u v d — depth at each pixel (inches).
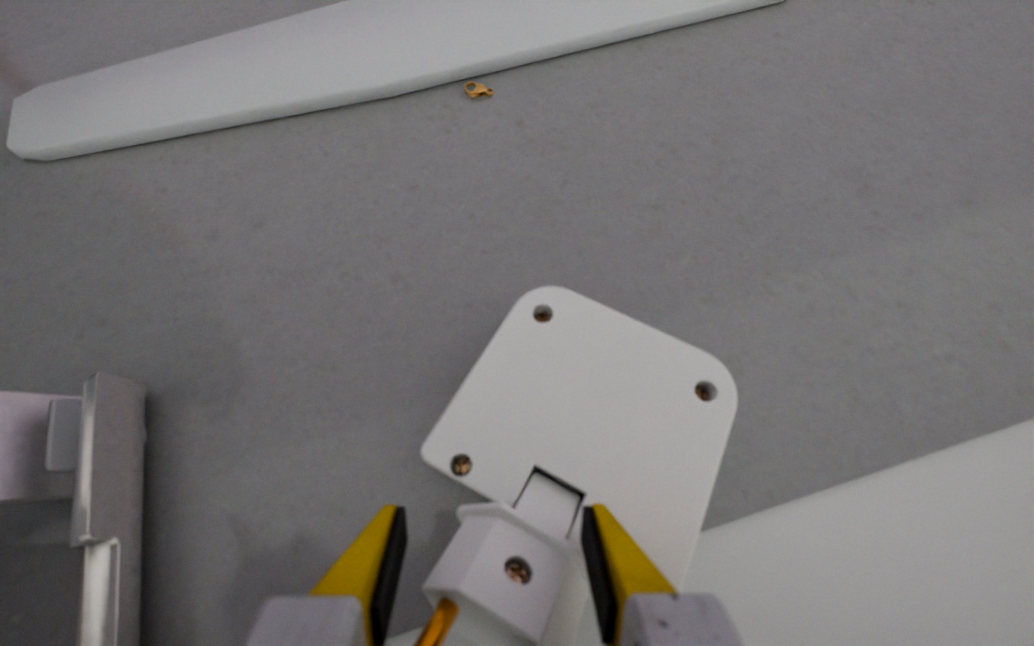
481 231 6.77
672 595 2.94
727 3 7.93
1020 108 7.21
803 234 6.55
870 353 5.88
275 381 6.05
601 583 3.46
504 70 7.93
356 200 7.06
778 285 6.27
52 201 7.28
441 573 4.04
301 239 6.84
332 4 8.25
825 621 4.94
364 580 3.22
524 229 6.75
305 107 7.59
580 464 4.76
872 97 7.40
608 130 7.37
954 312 6.04
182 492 5.59
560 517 4.55
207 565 5.28
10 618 5.16
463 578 3.91
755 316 6.13
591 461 4.77
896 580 5.05
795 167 6.97
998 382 5.69
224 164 7.41
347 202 7.05
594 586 3.69
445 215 6.90
